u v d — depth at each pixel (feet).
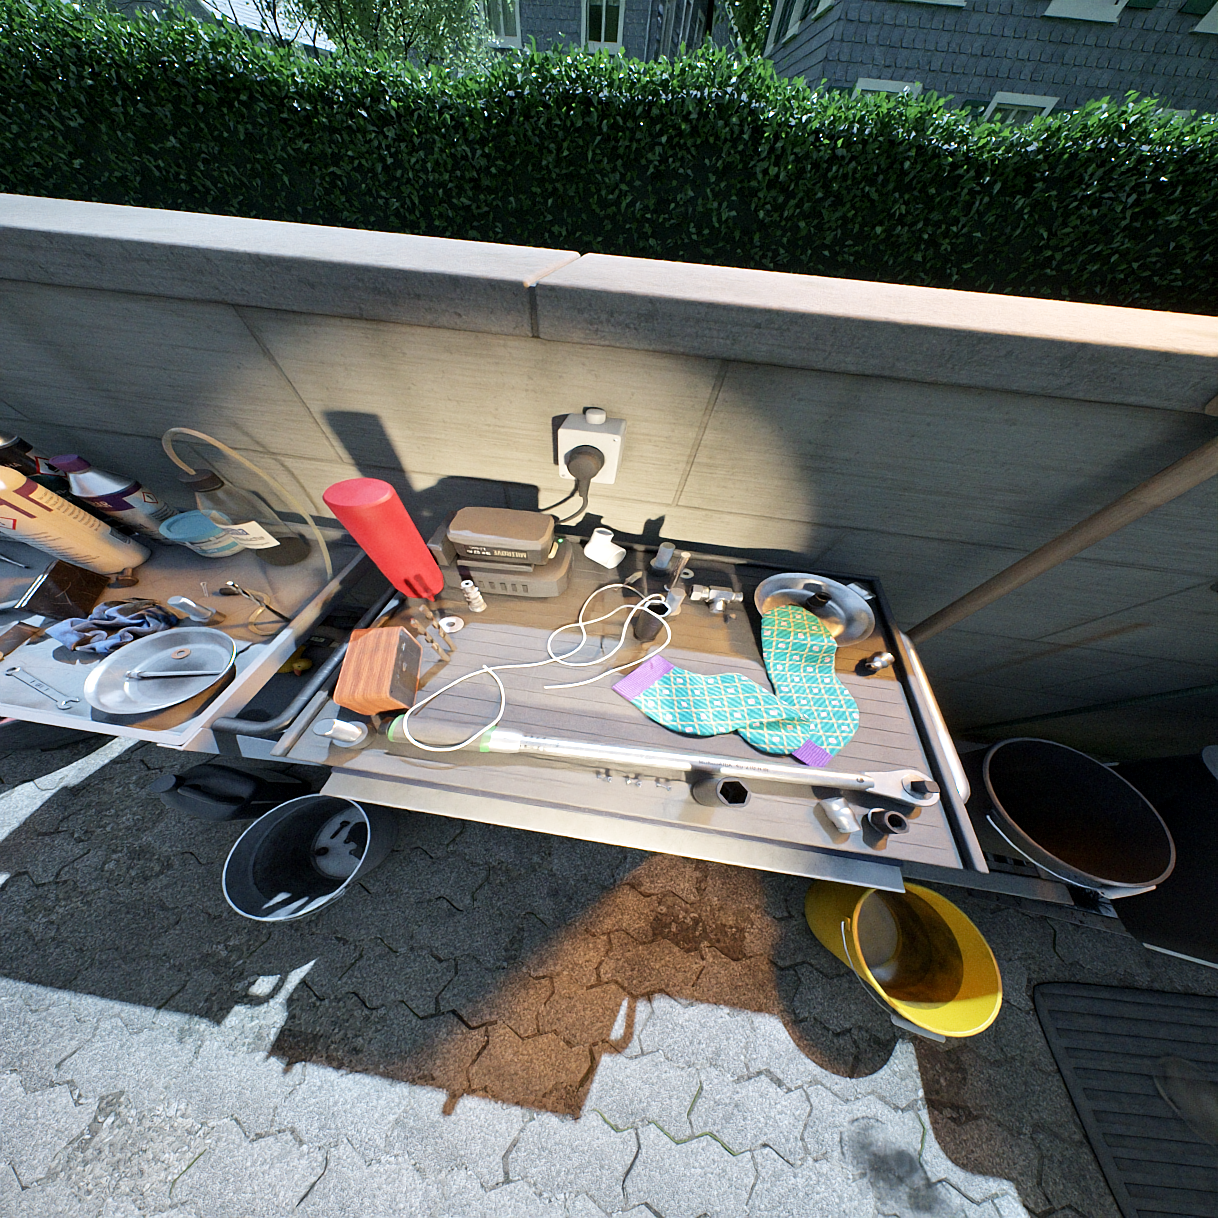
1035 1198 2.341
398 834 3.380
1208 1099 2.623
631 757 1.158
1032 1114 2.556
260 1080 2.459
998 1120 2.533
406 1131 2.363
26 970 2.711
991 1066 2.687
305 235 1.313
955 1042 2.753
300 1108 2.396
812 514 1.716
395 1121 2.387
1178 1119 2.566
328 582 2.002
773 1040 2.705
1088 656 2.451
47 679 1.568
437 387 1.427
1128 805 2.163
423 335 1.265
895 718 1.386
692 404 1.340
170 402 1.685
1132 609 1.975
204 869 3.139
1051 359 1.043
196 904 2.998
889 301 1.165
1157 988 3.012
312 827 3.234
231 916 2.964
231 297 1.216
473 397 1.442
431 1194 2.227
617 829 1.215
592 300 1.078
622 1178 2.303
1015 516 1.563
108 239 1.122
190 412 1.720
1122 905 2.275
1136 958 3.125
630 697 1.358
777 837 1.112
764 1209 2.261
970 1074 2.657
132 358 1.511
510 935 2.986
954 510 1.581
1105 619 2.083
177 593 1.896
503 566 1.530
